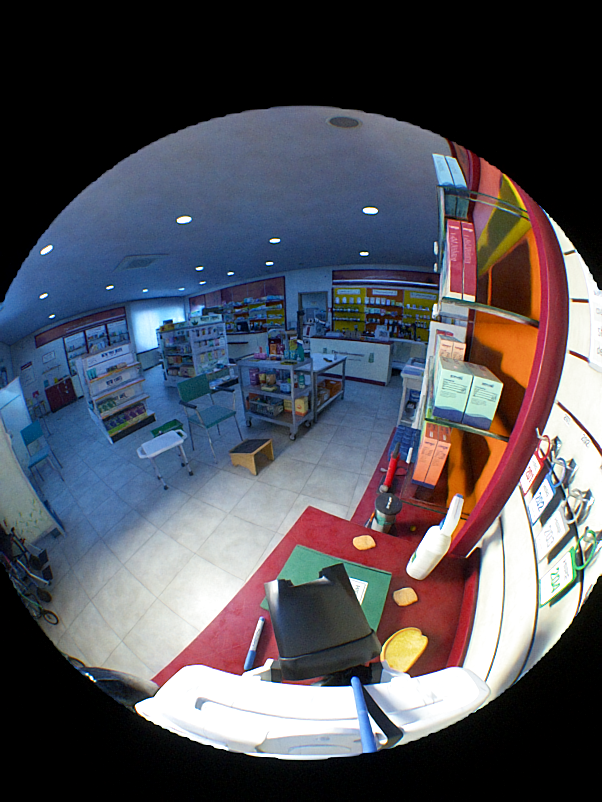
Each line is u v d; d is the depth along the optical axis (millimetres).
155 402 4133
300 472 2194
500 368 571
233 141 537
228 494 1928
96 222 877
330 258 4693
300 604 142
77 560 1053
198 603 1047
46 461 1877
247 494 1933
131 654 601
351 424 3041
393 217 2006
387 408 3501
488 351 724
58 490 1701
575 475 155
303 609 140
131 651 621
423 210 1595
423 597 419
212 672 87
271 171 1096
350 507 1779
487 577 318
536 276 242
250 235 2860
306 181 1318
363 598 428
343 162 938
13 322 1275
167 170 664
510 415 458
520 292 358
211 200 1477
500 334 571
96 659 406
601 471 93
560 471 198
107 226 1101
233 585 1189
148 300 6857
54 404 4317
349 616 134
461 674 59
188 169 772
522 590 181
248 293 7275
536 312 289
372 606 407
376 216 2071
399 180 1084
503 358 544
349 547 582
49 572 719
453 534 688
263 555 1403
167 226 1806
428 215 1689
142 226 1532
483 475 581
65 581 829
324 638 124
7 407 1107
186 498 1859
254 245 3432
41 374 3831
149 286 4954
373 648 114
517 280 360
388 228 2432
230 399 4001
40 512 982
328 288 5876
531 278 271
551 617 75
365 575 483
